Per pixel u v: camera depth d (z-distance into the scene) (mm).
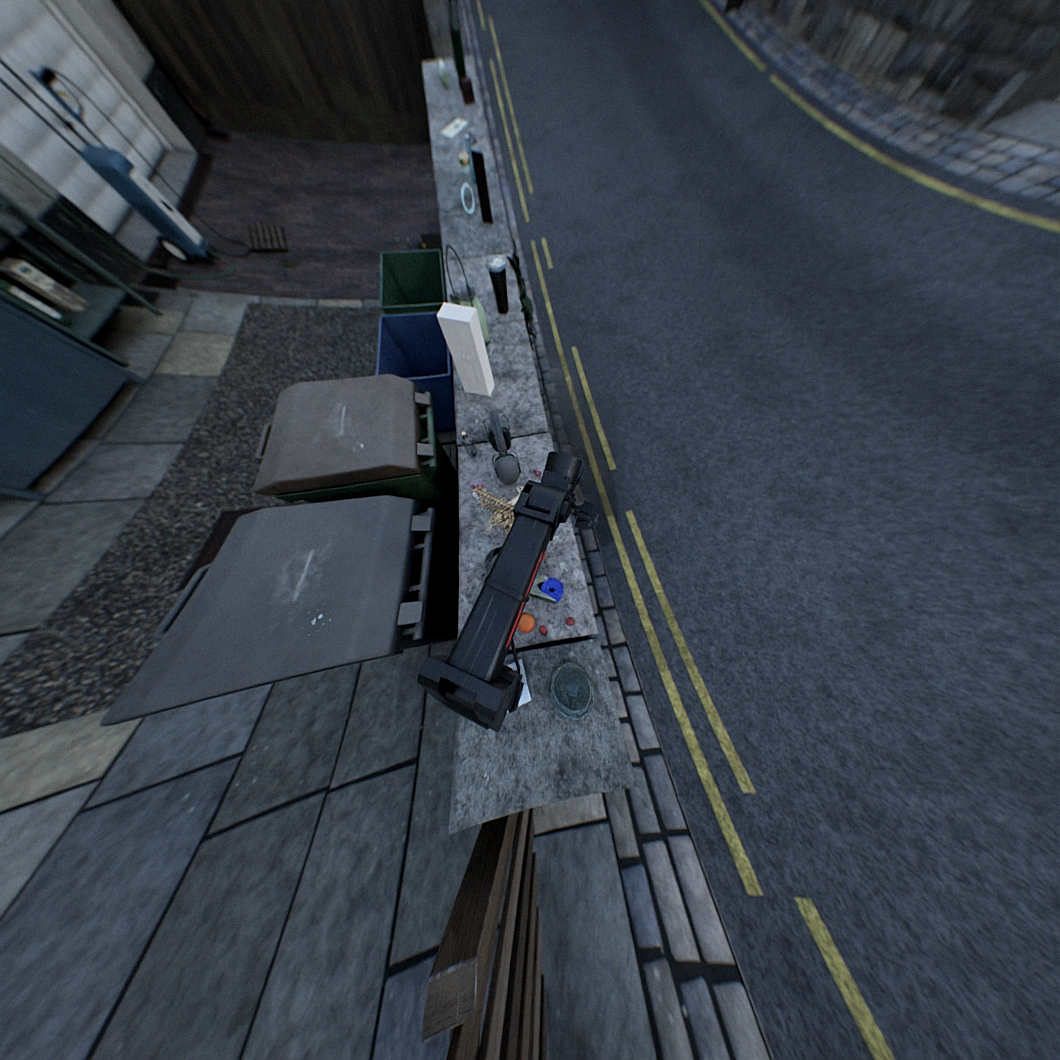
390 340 1555
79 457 2307
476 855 612
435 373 1790
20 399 2212
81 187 3505
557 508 299
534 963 993
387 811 1293
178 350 2847
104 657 1699
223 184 4155
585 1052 1073
